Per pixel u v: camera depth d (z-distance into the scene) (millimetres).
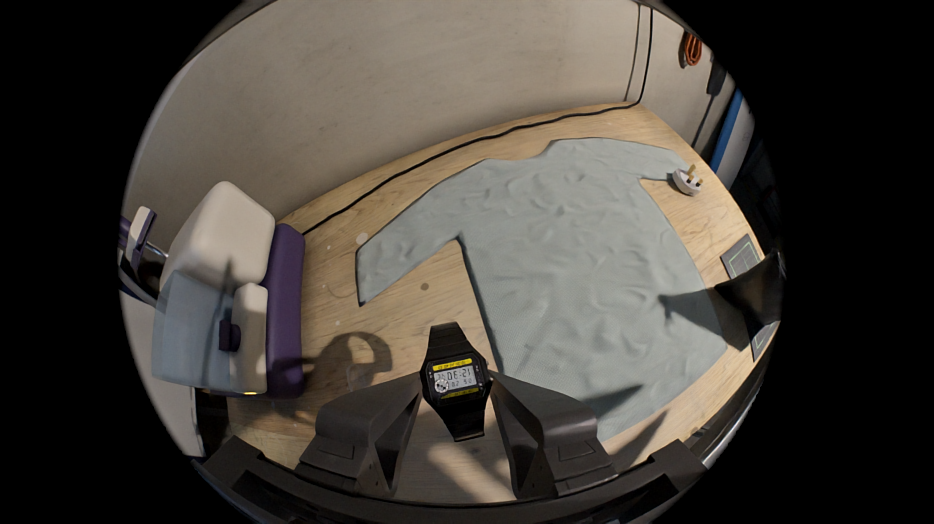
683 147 263
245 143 257
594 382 179
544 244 256
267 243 256
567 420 53
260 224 247
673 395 140
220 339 155
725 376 116
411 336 249
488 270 260
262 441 216
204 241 155
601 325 201
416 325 254
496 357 217
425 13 186
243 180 313
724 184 562
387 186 370
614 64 268
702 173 232
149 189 174
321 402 234
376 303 278
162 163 167
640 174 262
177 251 154
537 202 283
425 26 204
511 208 288
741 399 88
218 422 698
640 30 181
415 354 239
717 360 130
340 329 274
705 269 182
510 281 247
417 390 105
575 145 312
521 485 59
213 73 127
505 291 244
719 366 127
